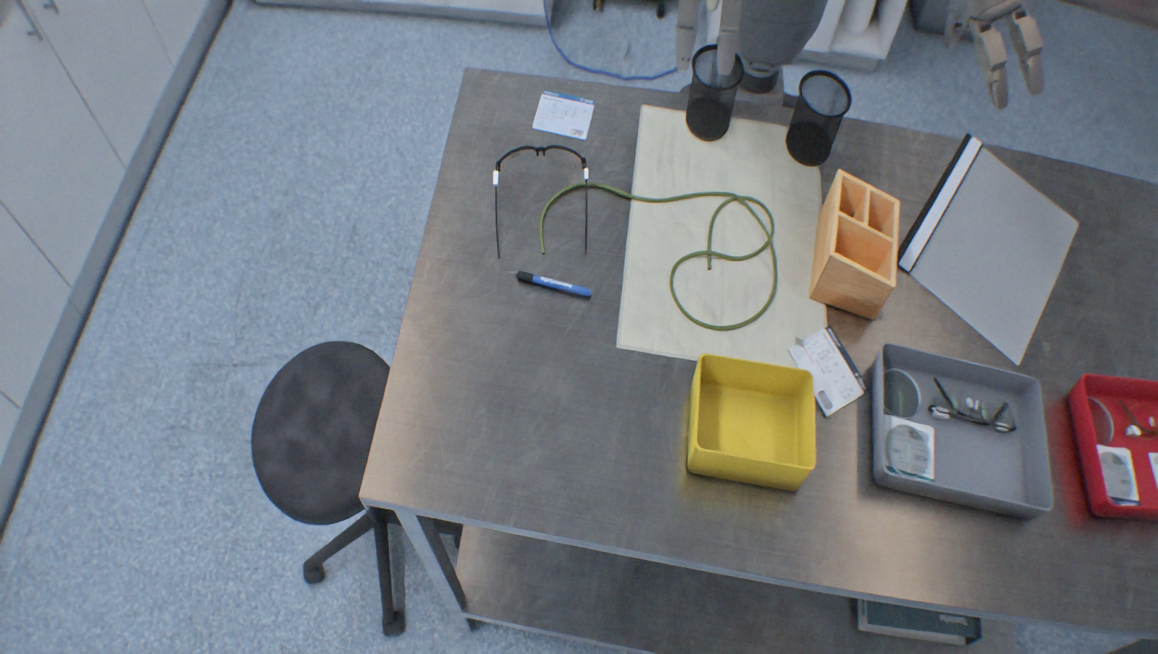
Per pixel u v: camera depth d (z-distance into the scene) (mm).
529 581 1583
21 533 1872
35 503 1909
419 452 956
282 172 2370
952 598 850
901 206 1098
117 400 2036
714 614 1539
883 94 2429
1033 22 808
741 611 1539
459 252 1090
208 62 2620
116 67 2091
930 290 1032
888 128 1167
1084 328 998
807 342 999
